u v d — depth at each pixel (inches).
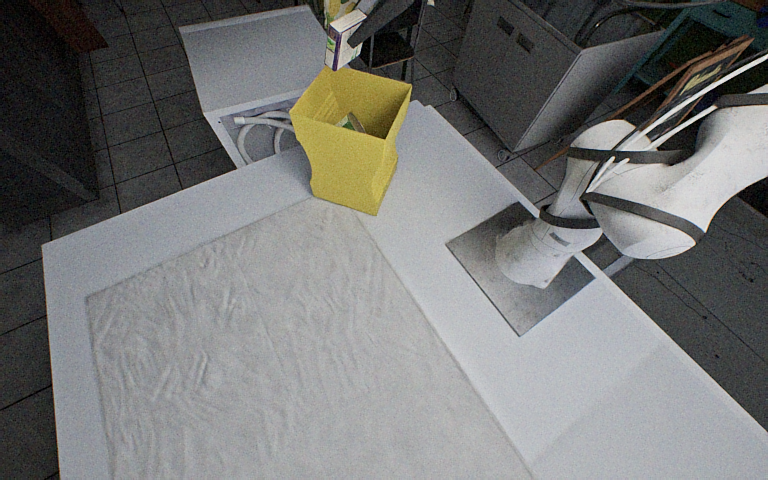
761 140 12.64
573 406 23.51
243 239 29.70
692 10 74.11
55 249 28.48
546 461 21.69
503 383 24.14
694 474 21.63
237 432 21.83
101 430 21.63
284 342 25.04
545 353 25.42
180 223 30.39
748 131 12.85
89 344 24.44
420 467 21.21
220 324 25.57
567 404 23.57
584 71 56.72
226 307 26.30
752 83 79.17
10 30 68.60
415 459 21.43
